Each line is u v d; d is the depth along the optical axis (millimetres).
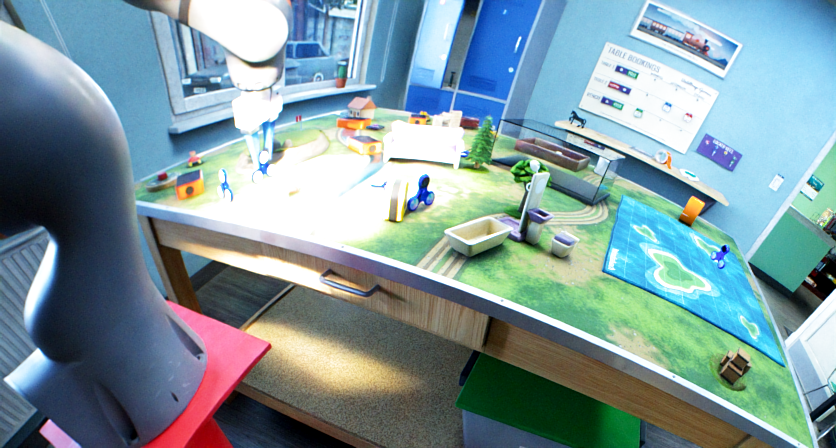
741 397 571
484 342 609
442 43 1241
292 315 1113
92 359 172
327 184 535
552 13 1217
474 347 630
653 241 843
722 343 655
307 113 1242
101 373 188
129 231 160
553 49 1551
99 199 110
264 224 413
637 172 2235
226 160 501
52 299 112
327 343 1110
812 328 2790
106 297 162
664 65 1519
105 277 152
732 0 1016
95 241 125
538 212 575
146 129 482
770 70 1341
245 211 416
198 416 327
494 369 977
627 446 996
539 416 943
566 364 620
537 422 930
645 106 1798
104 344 179
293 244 428
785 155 1804
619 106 1835
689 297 712
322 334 1121
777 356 728
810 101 1411
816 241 3585
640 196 1117
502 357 636
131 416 241
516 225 622
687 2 1108
